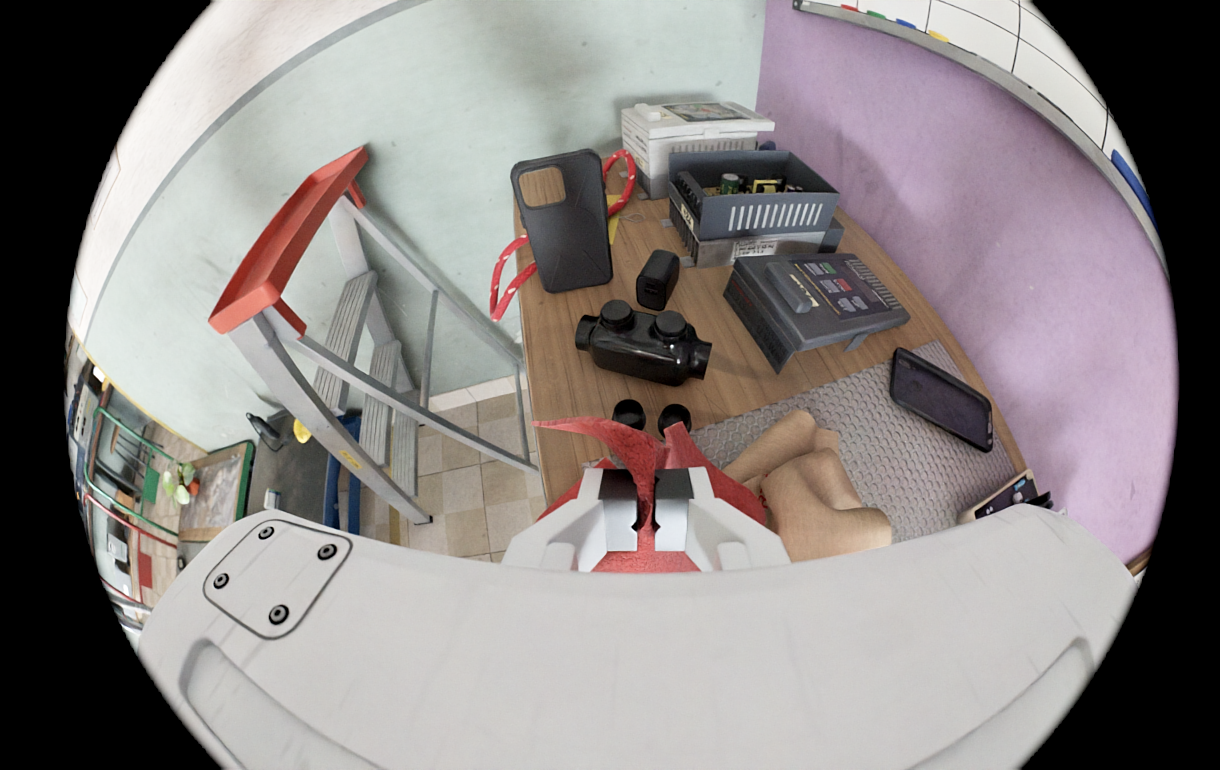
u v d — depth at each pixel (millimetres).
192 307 489
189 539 716
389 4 265
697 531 79
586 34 420
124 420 895
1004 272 234
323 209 337
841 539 179
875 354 319
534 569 51
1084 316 137
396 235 645
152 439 1234
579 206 298
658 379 300
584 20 396
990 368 283
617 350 286
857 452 267
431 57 378
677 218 417
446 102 458
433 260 733
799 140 512
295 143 384
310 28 225
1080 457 151
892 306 328
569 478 276
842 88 359
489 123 519
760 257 335
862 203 432
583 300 378
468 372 1109
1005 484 210
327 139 414
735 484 235
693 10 400
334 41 272
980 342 293
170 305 433
